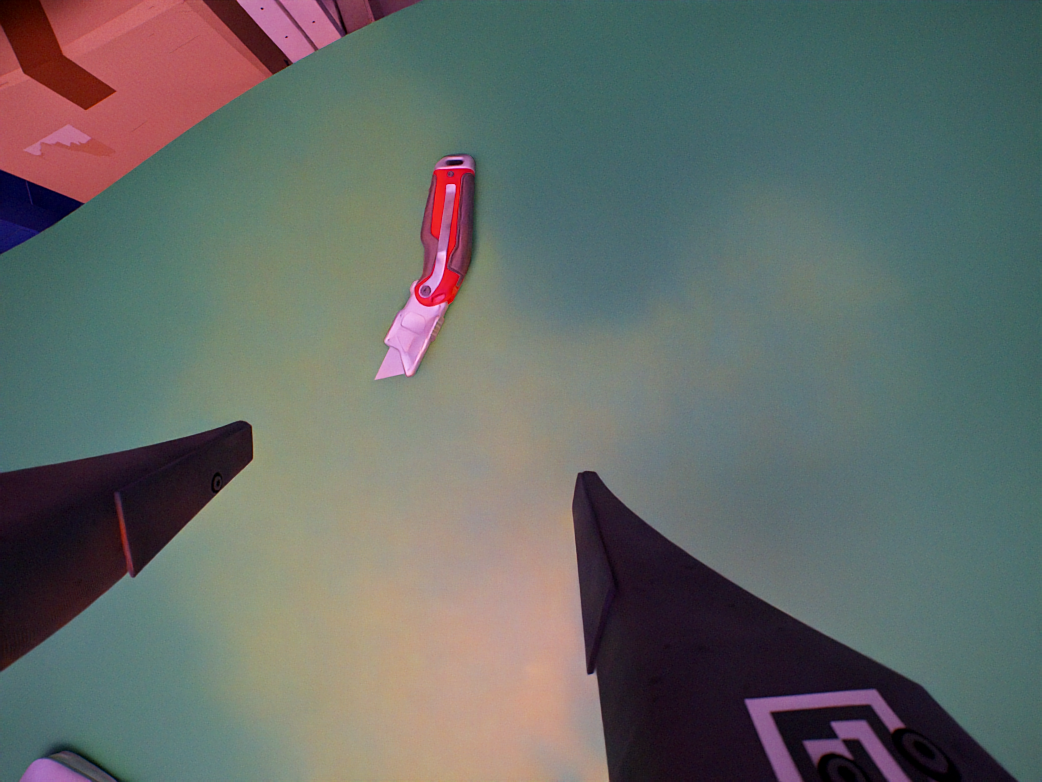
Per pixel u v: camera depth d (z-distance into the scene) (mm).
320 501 373
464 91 373
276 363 382
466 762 351
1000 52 320
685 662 55
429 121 375
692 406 343
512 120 367
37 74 421
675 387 345
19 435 425
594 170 358
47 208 574
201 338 393
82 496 68
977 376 314
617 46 360
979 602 306
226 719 380
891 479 322
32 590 58
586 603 89
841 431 329
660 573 78
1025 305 310
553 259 359
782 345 337
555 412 355
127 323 407
